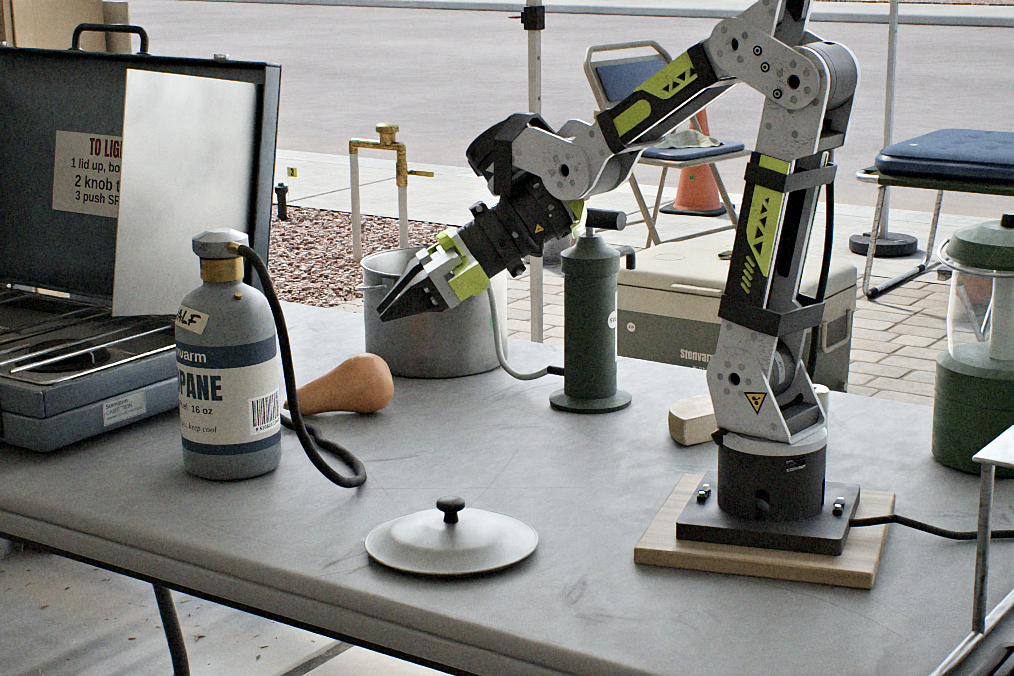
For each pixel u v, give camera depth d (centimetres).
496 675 131.1
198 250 161.6
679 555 142.0
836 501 147.1
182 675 262.4
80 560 160.4
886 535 148.2
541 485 163.1
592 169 149.7
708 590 138.0
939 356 168.3
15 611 316.9
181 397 164.9
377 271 198.7
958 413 164.1
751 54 137.0
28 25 320.2
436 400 191.1
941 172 522.2
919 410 185.1
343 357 209.5
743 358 143.5
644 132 145.9
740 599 136.2
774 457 143.0
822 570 138.4
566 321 186.1
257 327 162.5
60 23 327.8
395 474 166.7
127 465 170.5
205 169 185.1
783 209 138.8
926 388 451.0
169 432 180.8
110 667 293.1
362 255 630.1
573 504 157.9
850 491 151.6
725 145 566.9
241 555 146.7
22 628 309.4
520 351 211.2
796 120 136.2
